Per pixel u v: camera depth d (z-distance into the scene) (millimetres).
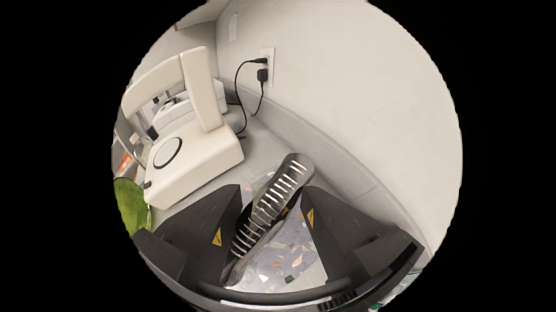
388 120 106
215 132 208
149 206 124
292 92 226
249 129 352
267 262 137
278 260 142
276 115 287
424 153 72
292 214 202
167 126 231
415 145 82
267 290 98
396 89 75
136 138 102
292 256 148
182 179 147
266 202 76
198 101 142
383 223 154
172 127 250
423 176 79
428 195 71
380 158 142
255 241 60
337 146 195
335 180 231
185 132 203
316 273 127
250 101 368
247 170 255
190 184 169
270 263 136
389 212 136
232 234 57
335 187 242
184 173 146
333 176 231
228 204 58
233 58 334
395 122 98
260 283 107
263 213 71
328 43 102
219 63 507
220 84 297
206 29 244
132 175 313
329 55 116
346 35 74
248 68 298
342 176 209
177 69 74
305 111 230
